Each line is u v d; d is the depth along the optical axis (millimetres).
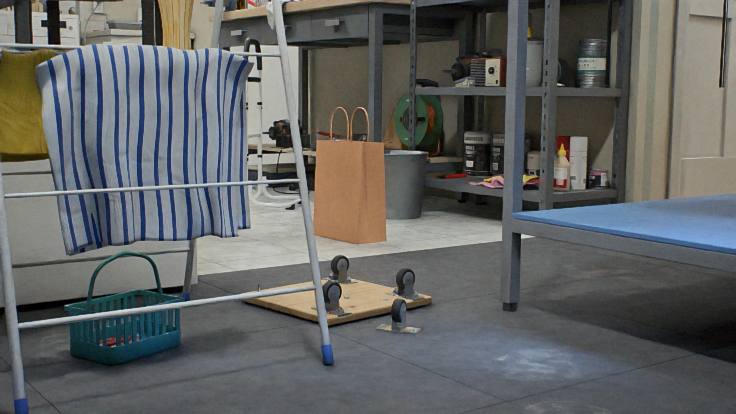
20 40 3032
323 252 2863
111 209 1534
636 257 2827
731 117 3919
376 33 3835
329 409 1438
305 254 2824
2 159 1733
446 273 2544
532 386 1562
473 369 1655
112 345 1746
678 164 3627
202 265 2628
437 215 3768
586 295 2280
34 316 2015
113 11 6826
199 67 1620
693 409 1455
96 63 1511
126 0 6874
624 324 1993
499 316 2055
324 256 2792
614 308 2143
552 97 3243
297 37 4325
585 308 2140
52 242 2065
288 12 4330
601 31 3584
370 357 1725
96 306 1767
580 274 2548
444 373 1630
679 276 2533
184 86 1599
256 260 2715
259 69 4072
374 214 3074
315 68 5288
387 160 3588
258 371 1631
